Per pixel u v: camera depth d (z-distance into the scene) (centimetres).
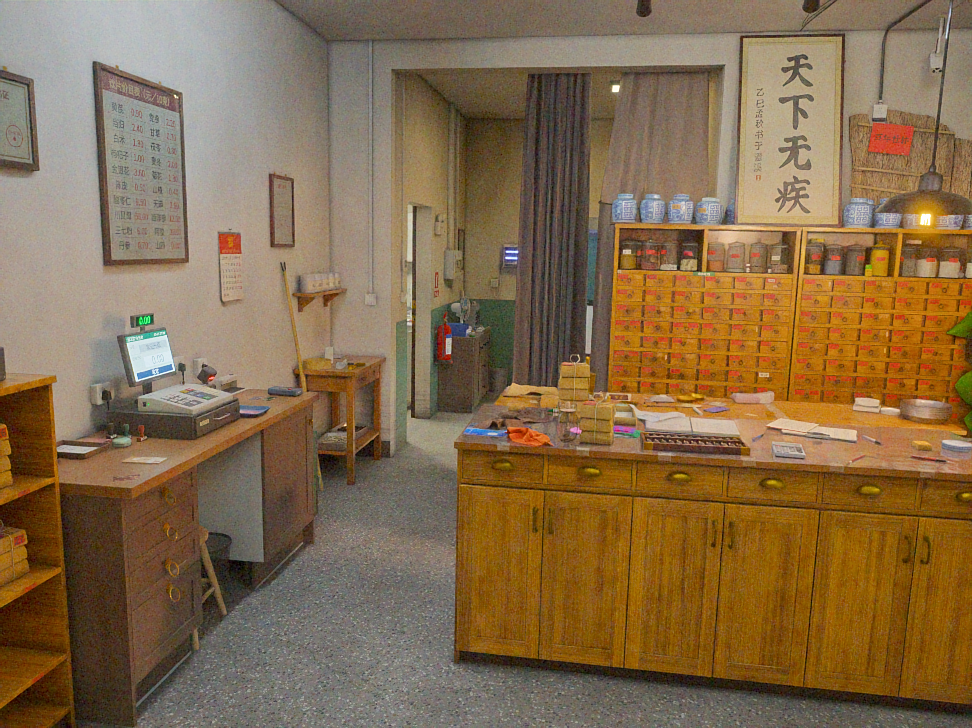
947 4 455.9
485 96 738.9
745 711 285.8
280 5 486.5
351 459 538.6
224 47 418.7
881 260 494.4
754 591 287.8
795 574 284.4
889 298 494.8
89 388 320.3
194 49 388.8
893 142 516.3
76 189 306.9
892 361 500.3
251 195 458.7
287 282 507.9
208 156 407.2
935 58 479.8
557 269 596.1
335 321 603.0
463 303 798.0
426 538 446.8
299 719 275.1
